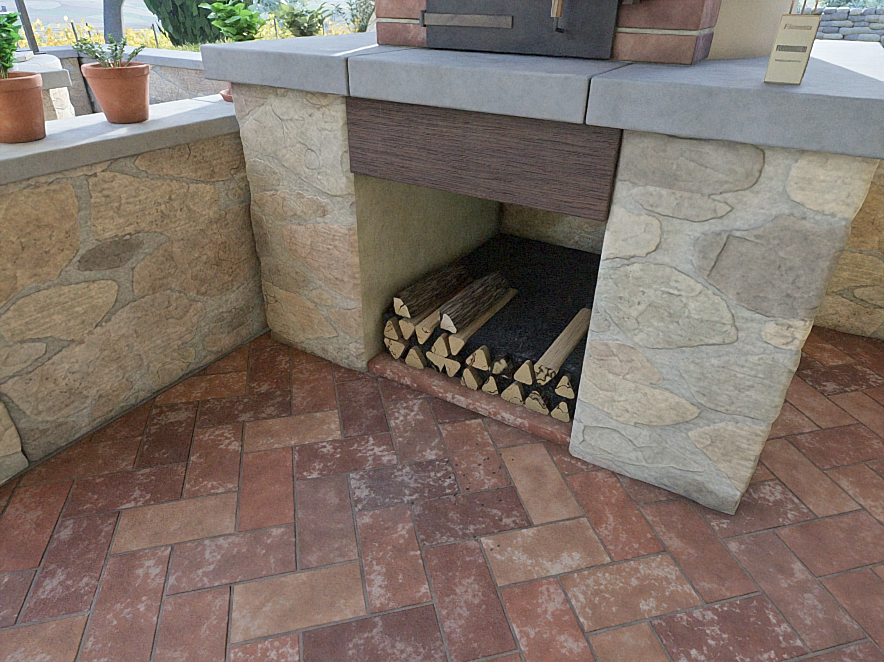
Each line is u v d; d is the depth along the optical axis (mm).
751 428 1302
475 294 1873
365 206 1692
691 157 1124
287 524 1393
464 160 1385
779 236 1102
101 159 1475
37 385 1508
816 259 1086
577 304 1965
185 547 1330
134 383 1768
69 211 1461
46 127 1586
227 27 1837
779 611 1211
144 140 1559
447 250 2209
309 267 1853
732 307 1211
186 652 1120
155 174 1634
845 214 1034
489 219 2461
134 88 1602
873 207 2004
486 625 1175
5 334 1411
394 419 1735
